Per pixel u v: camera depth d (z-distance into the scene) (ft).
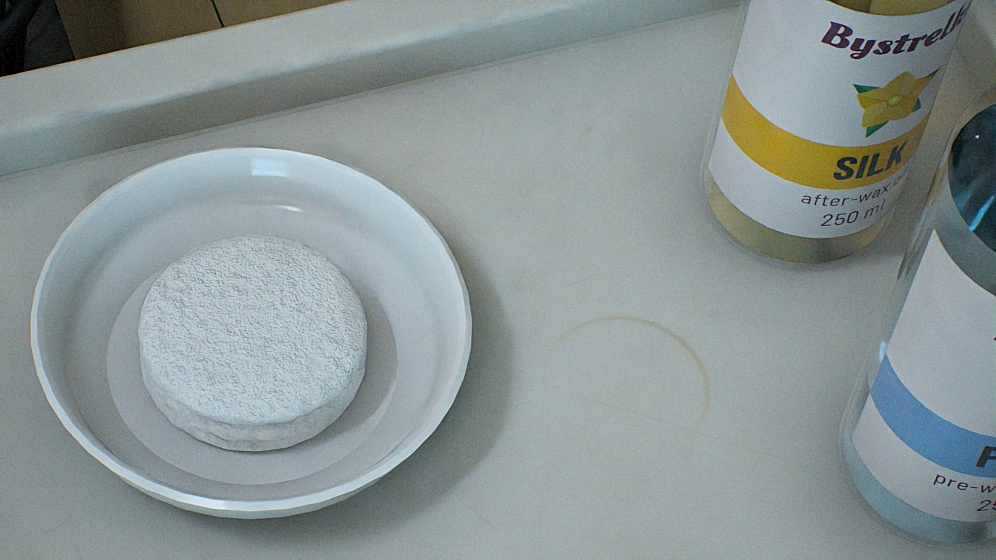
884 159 1.983
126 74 2.093
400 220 2.019
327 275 1.970
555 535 1.925
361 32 2.143
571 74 2.213
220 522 1.907
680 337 2.049
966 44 2.251
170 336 1.923
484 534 1.920
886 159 1.984
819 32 1.856
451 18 2.162
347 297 1.961
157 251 2.032
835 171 1.980
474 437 1.973
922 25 1.841
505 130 2.167
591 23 2.223
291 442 1.931
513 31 2.190
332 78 2.149
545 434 1.980
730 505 1.955
